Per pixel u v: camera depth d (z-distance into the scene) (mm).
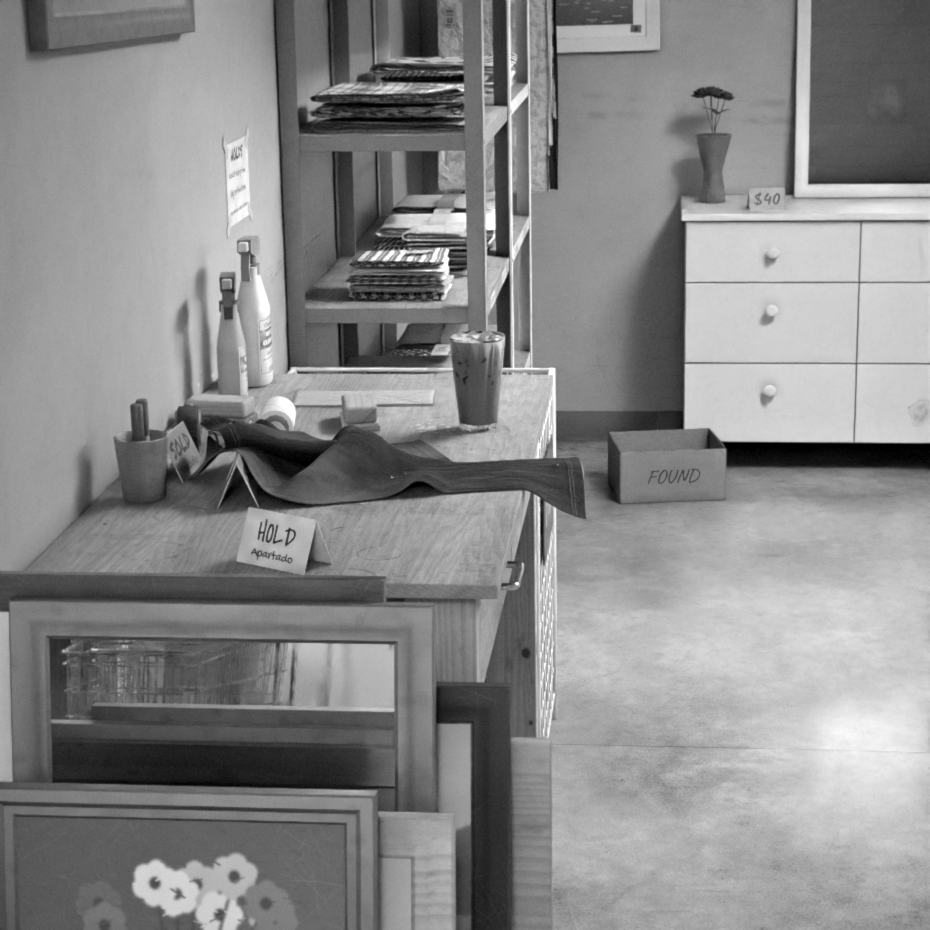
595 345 6775
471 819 2168
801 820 3921
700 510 6005
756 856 3773
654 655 4821
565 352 6790
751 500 6100
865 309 6220
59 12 2629
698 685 4626
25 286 2559
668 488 6081
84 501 2827
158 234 3225
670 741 4311
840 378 6282
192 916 1964
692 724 4401
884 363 6270
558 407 6841
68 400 2747
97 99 2875
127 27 2936
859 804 3988
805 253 6194
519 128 5575
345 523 2736
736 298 6249
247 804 1941
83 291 2814
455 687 2150
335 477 2872
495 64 4827
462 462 3022
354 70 5216
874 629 4971
